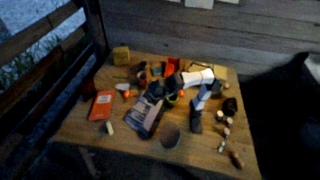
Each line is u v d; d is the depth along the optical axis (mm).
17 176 1207
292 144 1417
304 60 1322
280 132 1319
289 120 1568
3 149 1073
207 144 962
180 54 1544
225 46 1419
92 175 1315
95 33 1543
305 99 1631
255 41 1348
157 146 935
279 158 1535
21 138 1173
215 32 1354
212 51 1470
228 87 1258
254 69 1518
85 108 1073
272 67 1474
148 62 1427
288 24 1225
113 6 1354
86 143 928
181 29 1385
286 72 1482
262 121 1372
